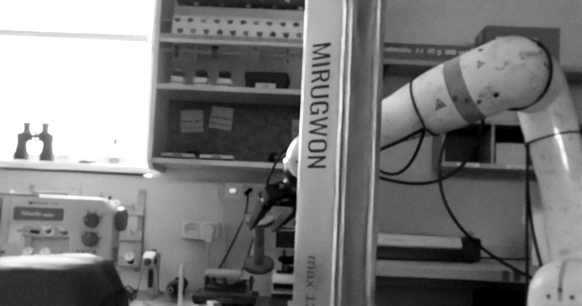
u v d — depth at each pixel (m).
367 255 0.763
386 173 1.600
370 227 0.764
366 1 0.777
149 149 2.364
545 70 1.336
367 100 0.774
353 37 0.751
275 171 2.544
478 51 1.365
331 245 0.734
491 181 2.601
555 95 1.425
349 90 0.744
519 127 2.490
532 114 1.479
